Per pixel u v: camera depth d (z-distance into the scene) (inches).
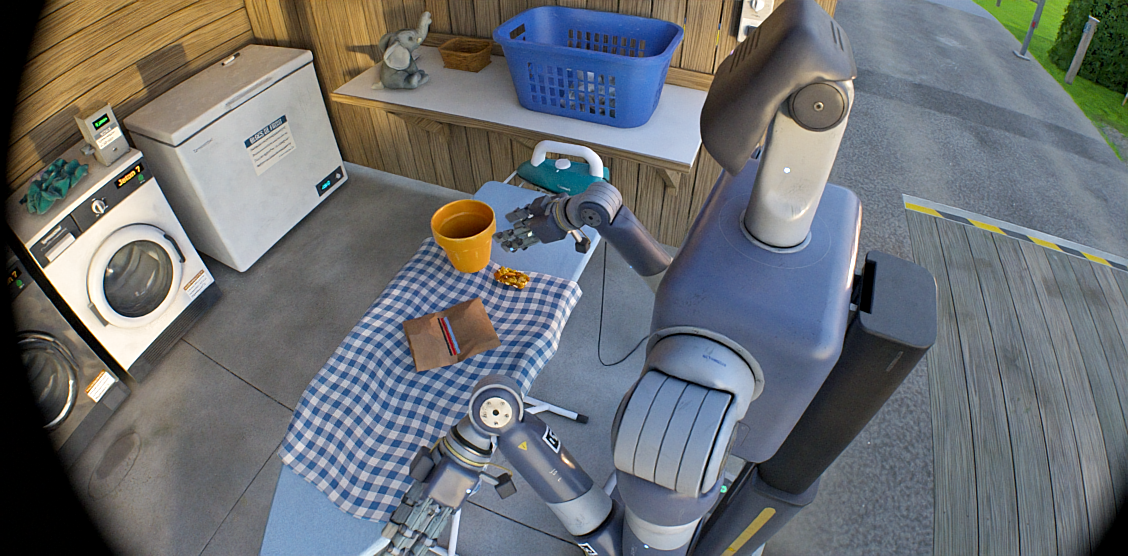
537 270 45.78
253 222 86.97
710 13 66.44
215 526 52.23
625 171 88.46
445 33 82.50
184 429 62.42
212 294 80.80
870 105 151.75
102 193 56.34
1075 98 181.16
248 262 87.53
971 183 120.57
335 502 28.58
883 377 19.86
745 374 17.96
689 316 18.46
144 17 72.26
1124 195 121.59
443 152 101.05
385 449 31.95
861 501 60.27
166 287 69.80
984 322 84.30
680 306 18.52
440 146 100.28
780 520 30.83
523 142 77.16
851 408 21.89
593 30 69.61
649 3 68.47
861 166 123.78
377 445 32.12
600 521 23.50
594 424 69.89
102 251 56.85
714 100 16.19
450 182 105.95
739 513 33.04
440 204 106.65
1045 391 71.29
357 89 72.13
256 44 101.14
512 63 62.35
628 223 34.75
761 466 30.03
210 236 82.70
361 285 88.19
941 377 75.38
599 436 68.47
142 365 67.00
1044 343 79.51
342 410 33.91
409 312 41.41
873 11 240.77
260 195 87.32
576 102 63.38
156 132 67.44
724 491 52.90
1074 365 74.86
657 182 87.59
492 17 78.06
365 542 26.87
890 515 58.27
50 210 50.23
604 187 34.56
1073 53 201.35
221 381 70.01
